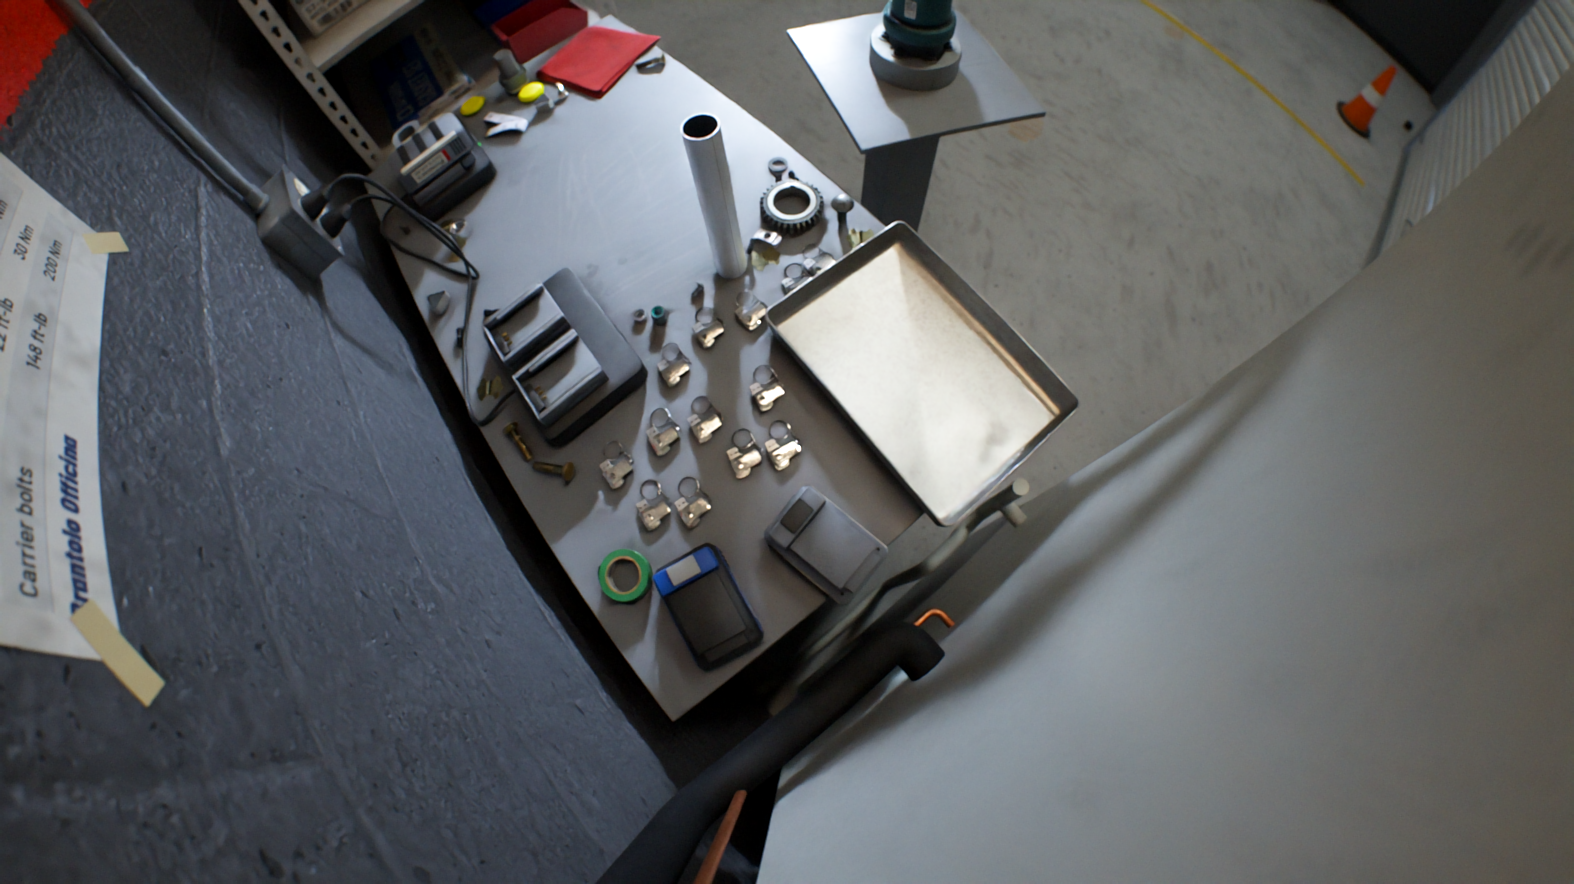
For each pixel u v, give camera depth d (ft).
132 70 0.839
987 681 1.182
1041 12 7.473
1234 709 0.432
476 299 2.538
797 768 1.769
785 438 2.219
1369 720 0.260
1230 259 5.751
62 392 0.470
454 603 1.464
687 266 2.513
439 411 2.448
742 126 2.802
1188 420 1.570
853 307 2.381
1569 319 0.215
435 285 2.590
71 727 0.268
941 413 2.203
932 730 1.164
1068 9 7.522
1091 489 2.070
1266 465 0.814
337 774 0.664
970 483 2.103
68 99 0.584
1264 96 6.848
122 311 0.694
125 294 0.718
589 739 1.589
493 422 2.313
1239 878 0.254
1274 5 8.033
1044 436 2.074
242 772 0.492
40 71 0.466
